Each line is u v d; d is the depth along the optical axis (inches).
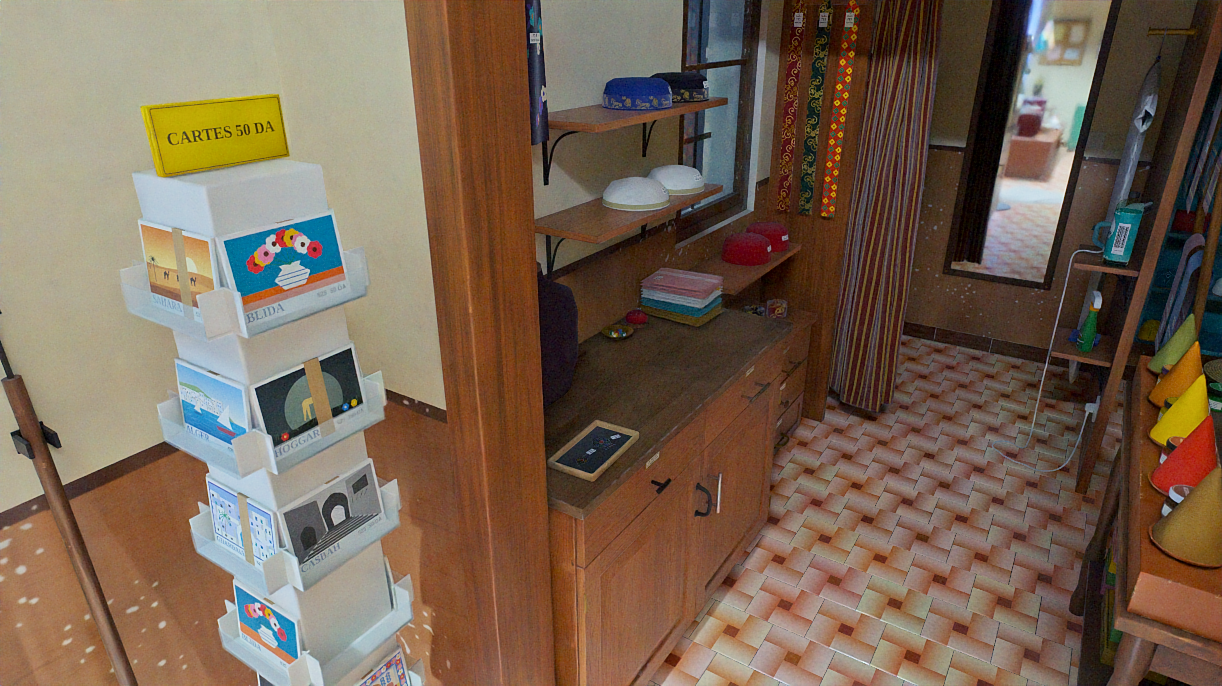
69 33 39.58
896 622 93.14
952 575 100.92
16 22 37.61
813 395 137.80
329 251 36.41
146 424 47.54
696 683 84.86
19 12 37.63
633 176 90.72
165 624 51.65
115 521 47.21
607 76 81.61
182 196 32.17
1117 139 141.43
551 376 64.50
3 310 39.80
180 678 53.55
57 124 40.02
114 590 48.12
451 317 48.06
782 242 116.83
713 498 85.88
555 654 68.38
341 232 52.05
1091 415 124.49
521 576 58.68
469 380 49.22
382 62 44.36
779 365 95.29
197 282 33.19
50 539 44.23
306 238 35.28
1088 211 147.91
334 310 37.94
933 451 129.57
